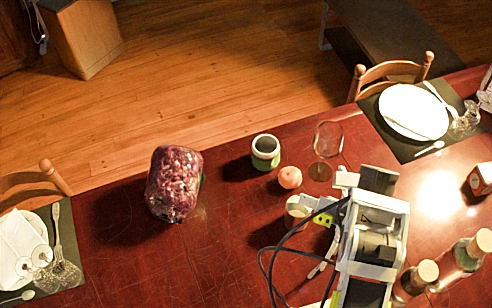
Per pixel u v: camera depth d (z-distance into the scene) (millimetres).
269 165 1058
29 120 2301
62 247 965
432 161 1099
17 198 1158
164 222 1010
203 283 909
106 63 2559
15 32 2338
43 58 2704
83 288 900
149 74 2492
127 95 2381
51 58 2692
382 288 416
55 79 2531
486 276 869
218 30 2762
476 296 840
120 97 2373
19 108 2378
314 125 1194
